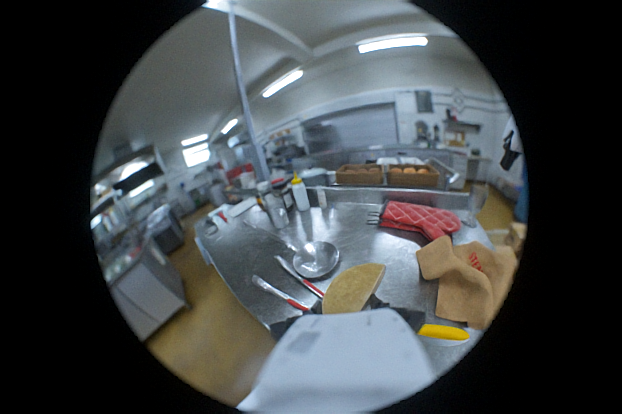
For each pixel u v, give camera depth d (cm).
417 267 23.5
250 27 54.6
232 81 176.0
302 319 9.0
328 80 256.9
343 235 43.8
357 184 70.2
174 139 277.8
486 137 92.9
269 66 170.8
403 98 190.3
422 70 125.9
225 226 69.7
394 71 165.5
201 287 109.8
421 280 20.1
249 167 183.5
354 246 37.8
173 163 377.1
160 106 105.6
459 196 30.5
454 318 8.0
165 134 208.9
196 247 197.2
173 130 223.0
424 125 176.9
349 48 120.0
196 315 72.3
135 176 127.0
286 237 49.9
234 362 38.6
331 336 5.5
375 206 55.0
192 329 55.5
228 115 347.1
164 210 209.5
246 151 491.5
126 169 80.1
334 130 312.9
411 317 6.4
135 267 36.5
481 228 19.5
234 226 67.4
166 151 316.3
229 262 40.9
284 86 282.0
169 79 69.7
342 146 334.1
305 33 96.2
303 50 125.2
